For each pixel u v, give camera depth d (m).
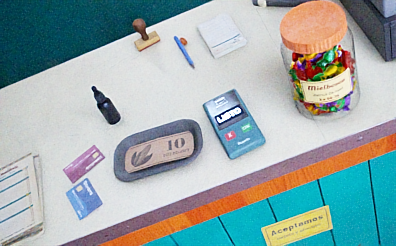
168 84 1.161
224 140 0.969
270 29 1.168
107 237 0.980
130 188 1.001
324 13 0.853
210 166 0.972
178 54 1.219
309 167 0.962
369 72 0.992
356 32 1.073
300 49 0.835
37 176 1.094
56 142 1.160
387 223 1.189
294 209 1.068
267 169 0.934
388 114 0.915
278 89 1.041
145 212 0.952
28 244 0.995
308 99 0.912
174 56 1.219
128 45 1.308
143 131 1.068
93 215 0.988
